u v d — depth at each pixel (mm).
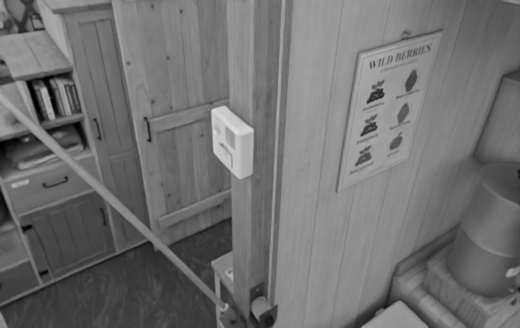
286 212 1085
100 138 2334
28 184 2269
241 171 870
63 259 2787
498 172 1366
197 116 2536
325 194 1152
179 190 2762
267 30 754
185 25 2234
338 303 1540
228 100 2615
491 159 1554
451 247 1676
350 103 1017
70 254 2642
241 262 1117
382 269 1630
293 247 1185
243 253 1087
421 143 1331
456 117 1383
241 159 852
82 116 2244
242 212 1014
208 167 2814
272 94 836
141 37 2131
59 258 2610
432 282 1620
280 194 1009
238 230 1070
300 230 1165
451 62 1201
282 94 852
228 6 780
